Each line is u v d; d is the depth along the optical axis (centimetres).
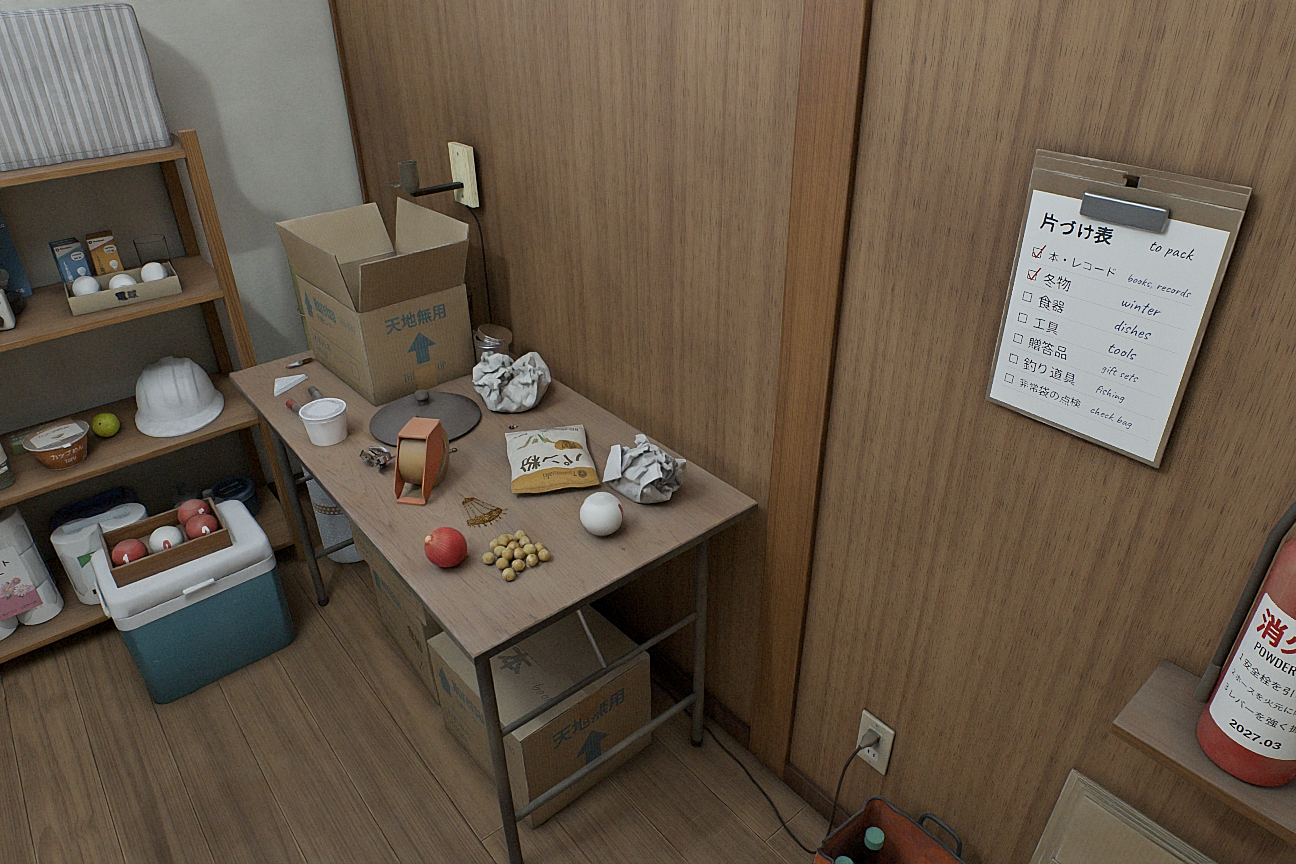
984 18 100.4
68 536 223.6
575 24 161.7
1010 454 118.5
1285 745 87.9
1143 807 120.0
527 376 189.1
